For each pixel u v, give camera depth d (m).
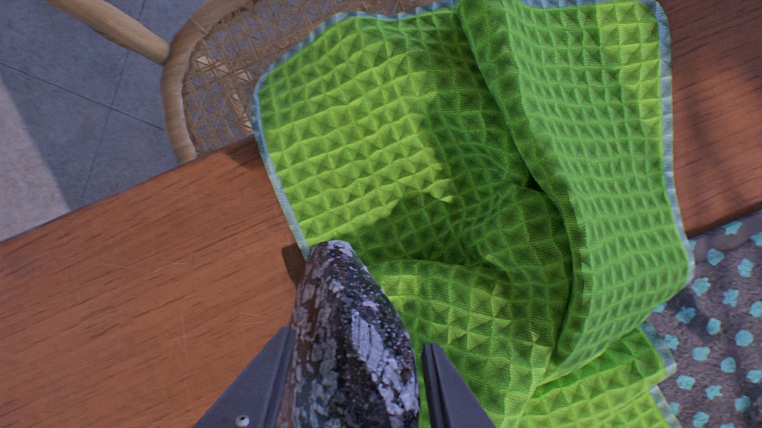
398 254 0.203
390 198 0.199
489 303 0.170
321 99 0.193
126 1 0.892
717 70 0.195
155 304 0.209
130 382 0.214
